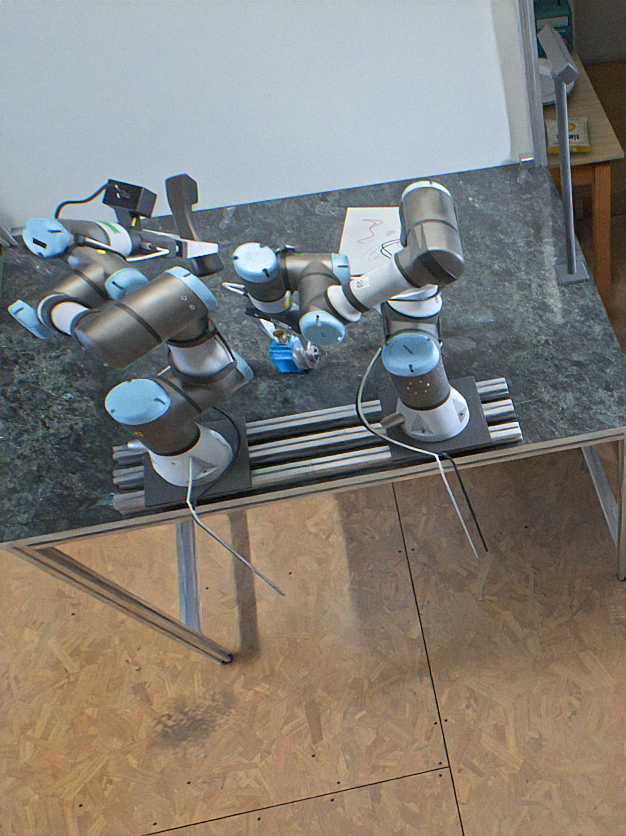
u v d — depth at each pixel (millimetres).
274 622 2276
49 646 2242
